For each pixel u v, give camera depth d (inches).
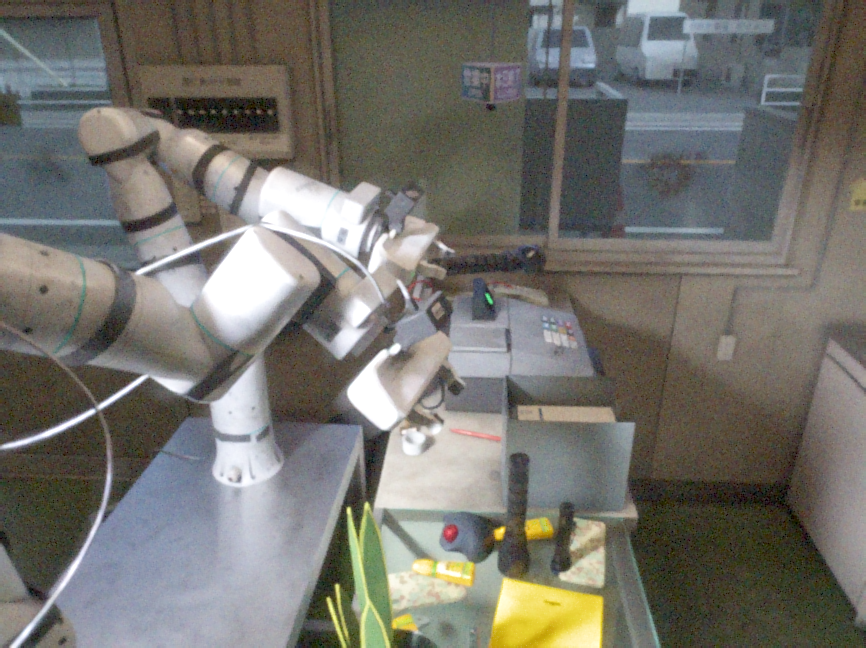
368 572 31.59
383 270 33.97
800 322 90.62
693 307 90.72
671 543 95.95
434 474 54.19
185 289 48.99
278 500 55.26
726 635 81.49
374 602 32.16
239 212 49.18
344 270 33.03
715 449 99.99
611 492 49.31
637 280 89.64
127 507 54.52
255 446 56.67
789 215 86.35
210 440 63.24
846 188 82.80
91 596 46.04
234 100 80.15
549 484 49.37
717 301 90.14
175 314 27.76
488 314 65.00
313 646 80.39
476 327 63.94
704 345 92.98
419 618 52.70
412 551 52.26
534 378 53.29
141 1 79.04
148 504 54.86
